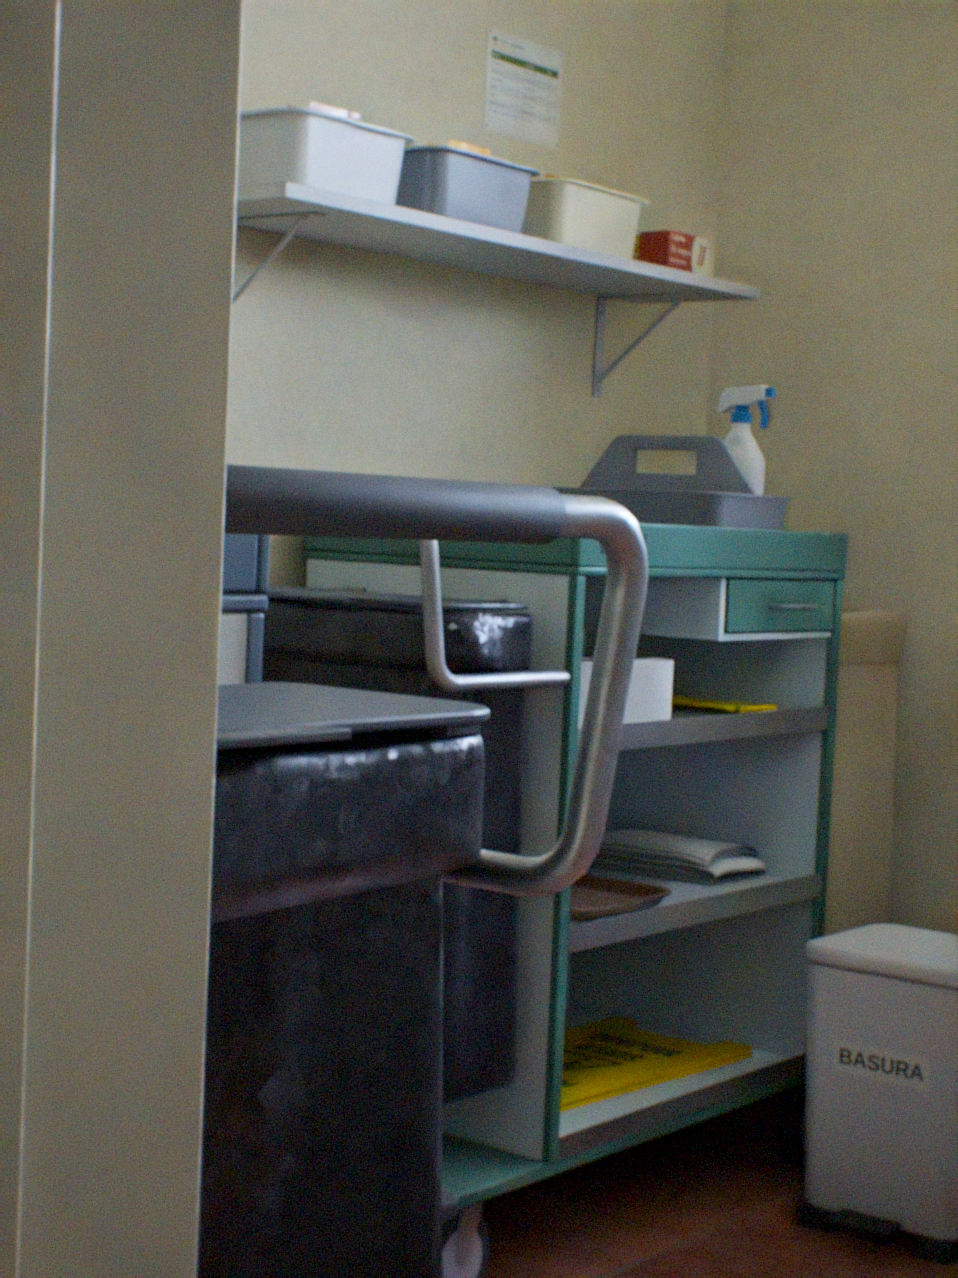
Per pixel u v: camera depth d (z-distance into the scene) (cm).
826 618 334.6
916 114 373.1
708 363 401.1
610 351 375.6
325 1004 113.2
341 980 113.6
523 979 286.8
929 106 371.5
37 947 55.2
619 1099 313.3
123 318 56.0
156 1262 59.4
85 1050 56.7
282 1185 112.4
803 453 388.6
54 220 53.9
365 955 114.2
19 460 52.1
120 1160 58.0
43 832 55.1
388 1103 115.1
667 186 386.2
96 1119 57.2
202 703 59.3
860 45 379.9
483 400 347.9
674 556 297.6
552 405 363.1
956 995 304.5
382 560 301.3
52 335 54.1
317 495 92.9
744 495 325.8
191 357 58.0
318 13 310.7
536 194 328.1
